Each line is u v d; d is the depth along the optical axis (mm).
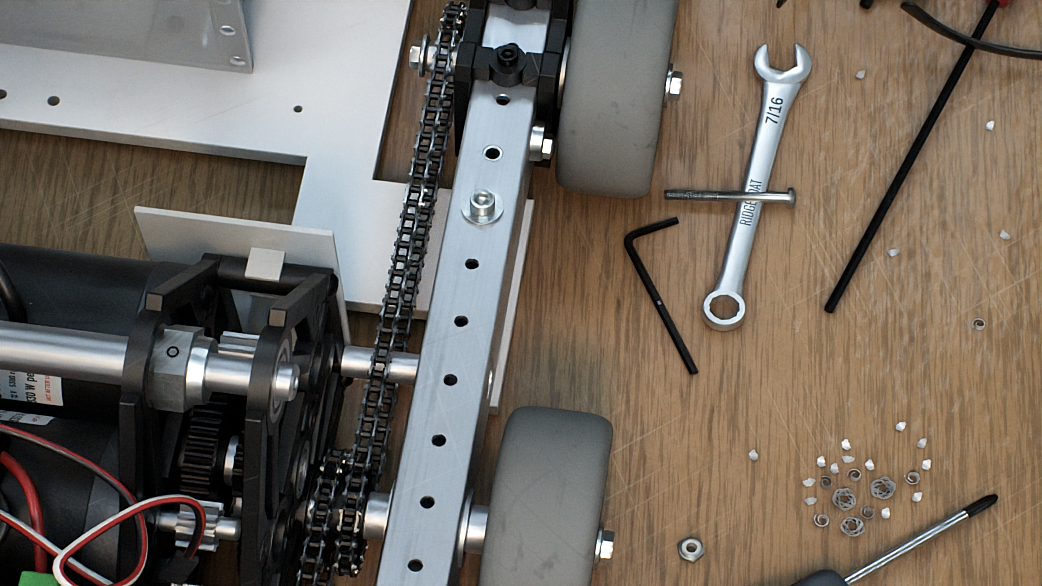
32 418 734
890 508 867
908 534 862
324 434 824
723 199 918
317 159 903
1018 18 966
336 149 905
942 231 920
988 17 954
